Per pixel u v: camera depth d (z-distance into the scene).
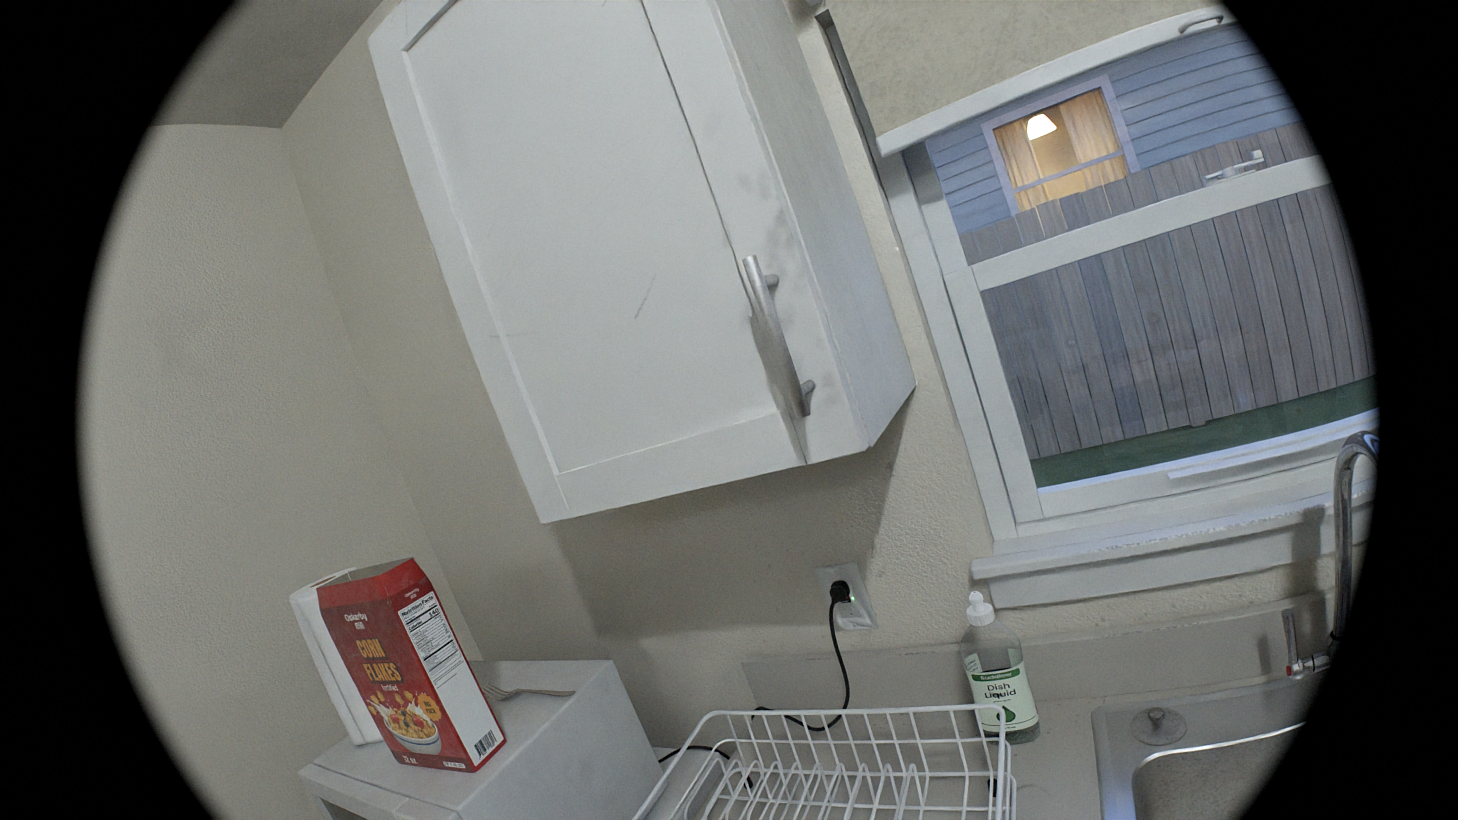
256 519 1.030
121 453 0.839
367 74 1.050
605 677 0.878
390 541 1.261
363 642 0.708
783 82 0.568
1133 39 0.522
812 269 0.481
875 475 0.809
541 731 0.754
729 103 0.455
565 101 0.530
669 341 0.549
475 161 0.597
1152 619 0.688
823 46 0.687
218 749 0.849
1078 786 0.596
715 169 0.475
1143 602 0.689
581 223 0.558
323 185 1.196
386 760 0.786
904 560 0.823
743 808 0.762
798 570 0.906
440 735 0.694
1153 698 0.671
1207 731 0.579
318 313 1.235
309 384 1.184
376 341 1.238
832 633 0.811
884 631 0.867
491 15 0.540
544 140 0.551
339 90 1.099
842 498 0.840
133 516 0.837
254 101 1.083
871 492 0.818
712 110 0.463
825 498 0.852
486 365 0.657
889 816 0.663
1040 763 0.653
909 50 0.631
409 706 0.704
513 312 0.627
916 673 0.829
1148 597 0.685
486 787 0.661
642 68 0.487
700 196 0.496
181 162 1.006
